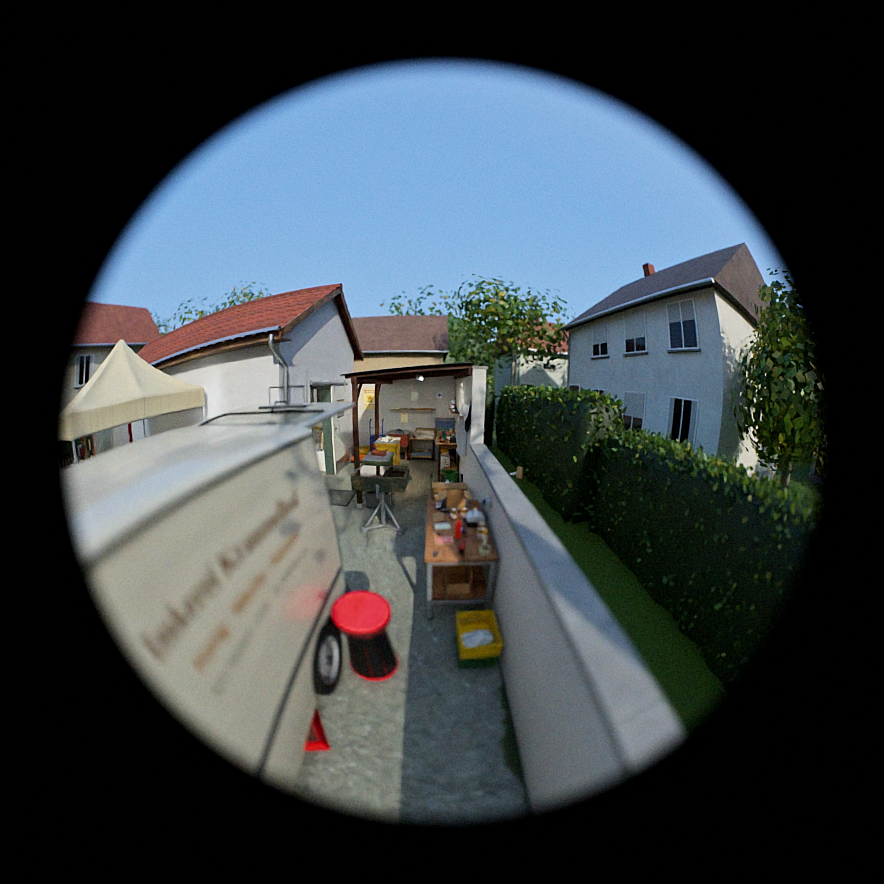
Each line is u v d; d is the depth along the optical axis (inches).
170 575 15.31
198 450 33.38
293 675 31.97
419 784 20.91
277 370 139.70
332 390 228.29
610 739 11.27
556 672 32.60
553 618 39.63
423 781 22.08
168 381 107.19
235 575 27.51
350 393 290.33
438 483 158.98
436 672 63.35
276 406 93.92
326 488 68.16
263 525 37.91
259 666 23.93
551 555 54.80
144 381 83.19
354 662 58.25
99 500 9.51
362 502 180.18
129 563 9.50
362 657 56.02
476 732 39.92
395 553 130.88
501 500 85.76
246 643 23.75
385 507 153.80
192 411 141.33
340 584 70.25
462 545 84.59
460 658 63.00
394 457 212.87
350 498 194.42
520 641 53.57
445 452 263.27
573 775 10.88
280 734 17.89
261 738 12.98
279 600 36.74
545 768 17.84
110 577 6.07
